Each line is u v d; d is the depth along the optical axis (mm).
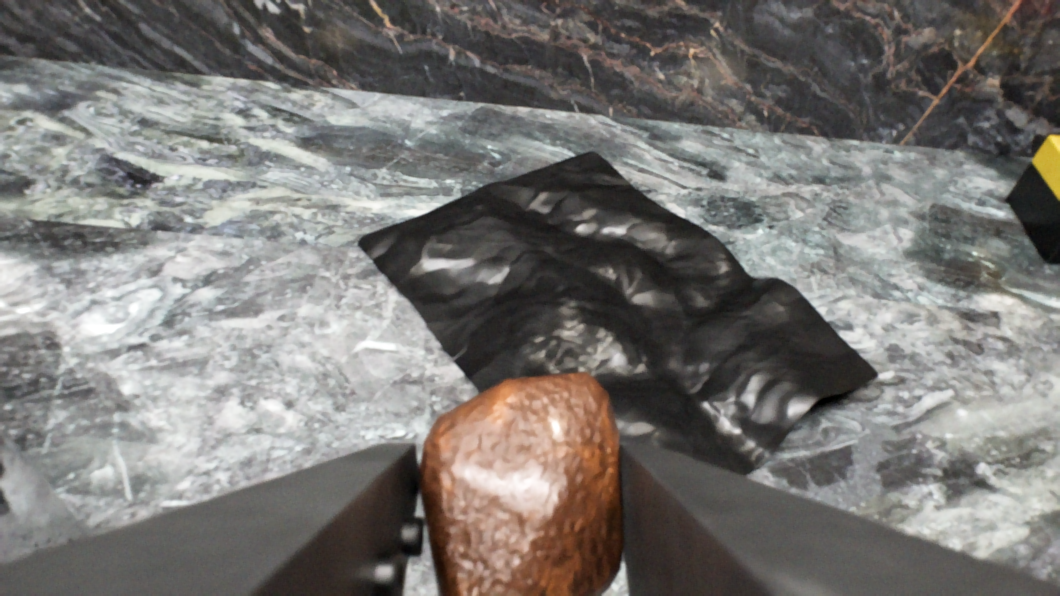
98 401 343
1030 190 492
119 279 397
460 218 438
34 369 352
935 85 520
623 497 118
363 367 369
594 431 112
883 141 555
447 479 106
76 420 335
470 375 365
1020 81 514
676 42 507
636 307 406
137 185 454
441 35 513
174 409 343
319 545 63
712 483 88
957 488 347
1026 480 354
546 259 411
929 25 489
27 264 399
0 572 51
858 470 350
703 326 391
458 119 533
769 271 446
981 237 486
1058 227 463
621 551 113
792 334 383
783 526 67
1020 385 396
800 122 547
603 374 369
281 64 536
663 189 494
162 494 314
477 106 547
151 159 473
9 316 373
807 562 56
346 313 393
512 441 109
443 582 104
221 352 368
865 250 467
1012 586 51
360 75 539
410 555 108
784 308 395
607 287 406
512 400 111
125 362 359
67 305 381
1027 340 420
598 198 468
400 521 107
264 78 545
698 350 380
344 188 468
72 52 538
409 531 108
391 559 89
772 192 502
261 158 483
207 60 537
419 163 493
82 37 529
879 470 351
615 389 360
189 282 399
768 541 62
